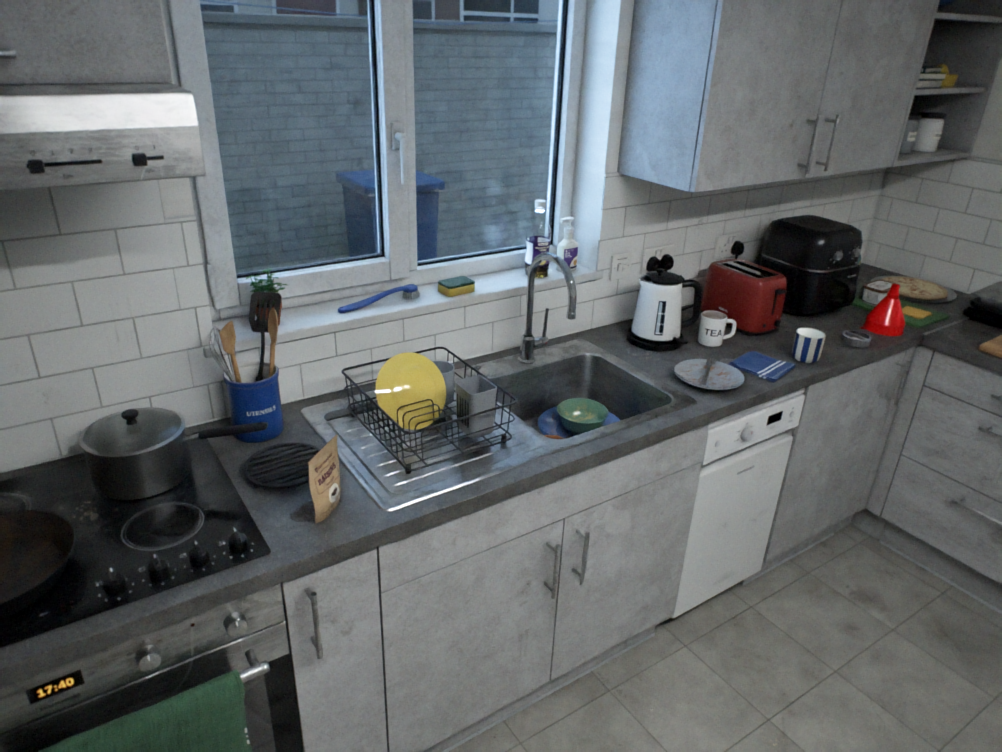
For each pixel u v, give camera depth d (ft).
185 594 4.168
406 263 6.861
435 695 5.855
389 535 4.804
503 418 6.162
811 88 6.971
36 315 4.927
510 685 6.399
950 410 8.209
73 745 3.944
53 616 3.957
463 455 5.619
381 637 5.291
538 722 6.921
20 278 4.792
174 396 5.680
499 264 7.574
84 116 3.387
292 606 4.666
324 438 5.722
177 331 5.500
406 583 5.178
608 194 7.408
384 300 6.713
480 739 6.736
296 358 6.146
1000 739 6.936
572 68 7.149
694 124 6.436
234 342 5.324
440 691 5.871
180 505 4.877
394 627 5.277
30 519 4.508
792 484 7.966
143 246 5.137
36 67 3.596
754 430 7.065
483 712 6.326
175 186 5.125
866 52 7.231
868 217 10.344
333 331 6.227
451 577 5.416
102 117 3.427
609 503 6.181
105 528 4.636
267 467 5.353
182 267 5.341
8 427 5.098
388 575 5.041
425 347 6.857
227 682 4.354
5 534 4.483
